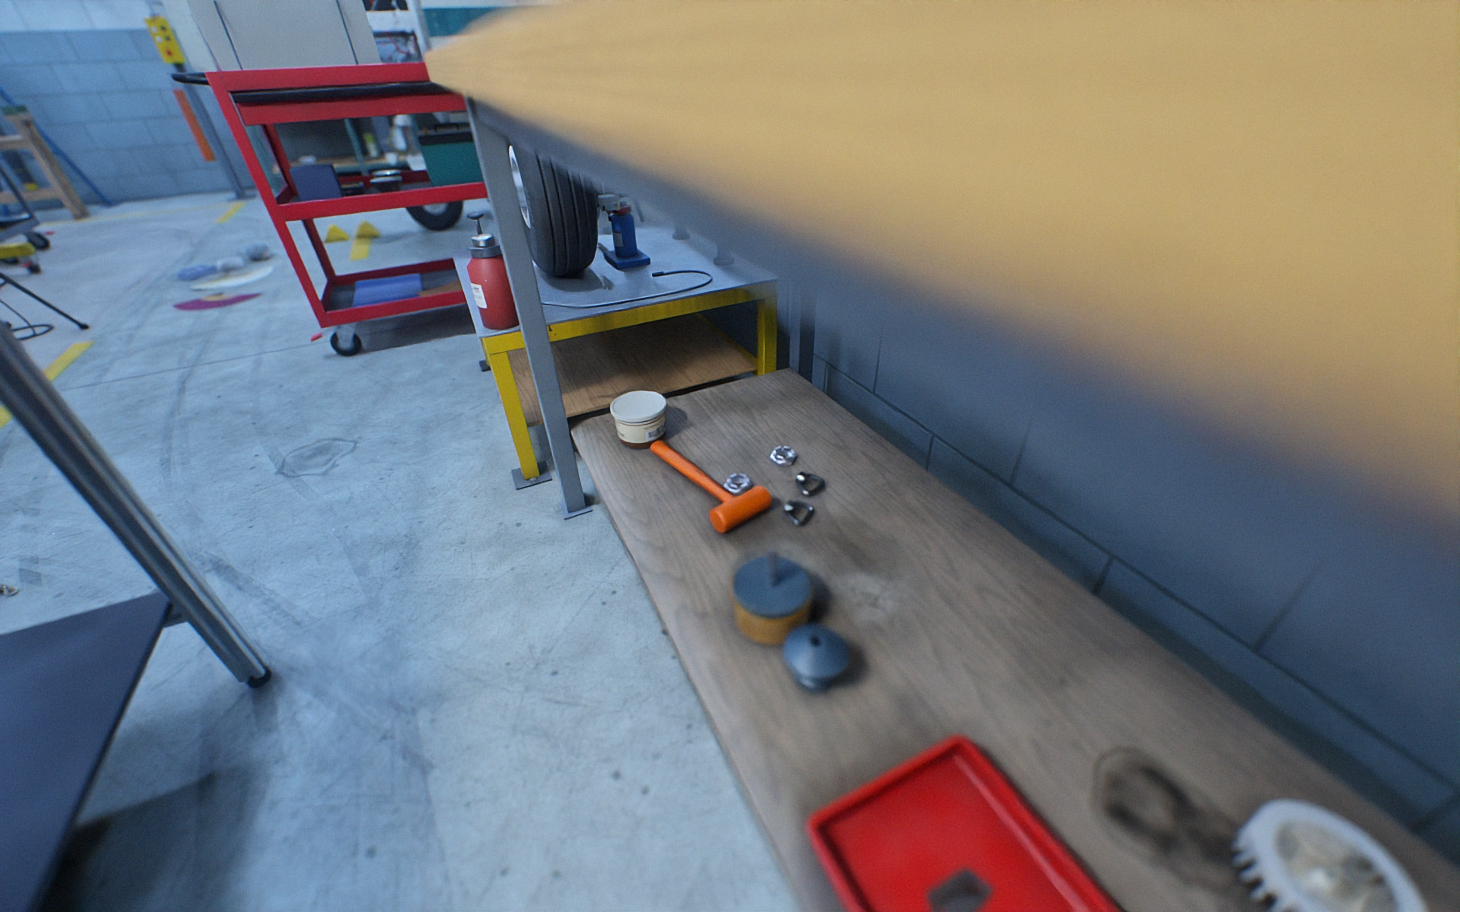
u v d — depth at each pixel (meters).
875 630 0.805
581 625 1.107
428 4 2.849
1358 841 0.538
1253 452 0.087
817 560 0.919
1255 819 0.557
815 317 1.392
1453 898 0.535
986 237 0.060
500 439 1.666
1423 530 0.073
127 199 5.156
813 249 0.177
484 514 1.391
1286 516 0.086
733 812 0.824
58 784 0.661
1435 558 0.073
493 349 1.287
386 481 1.518
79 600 1.211
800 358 1.436
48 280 3.195
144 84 4.856
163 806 0.861
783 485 1.081
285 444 1.688
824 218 0.168
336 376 2.051
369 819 0.835
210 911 0.751
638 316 1.394
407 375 2.035
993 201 0.058
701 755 0.893
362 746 0.926
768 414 1.294
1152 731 0.673
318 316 2.042
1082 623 0.801
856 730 0.688
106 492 0.778
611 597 1.162
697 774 0.870
